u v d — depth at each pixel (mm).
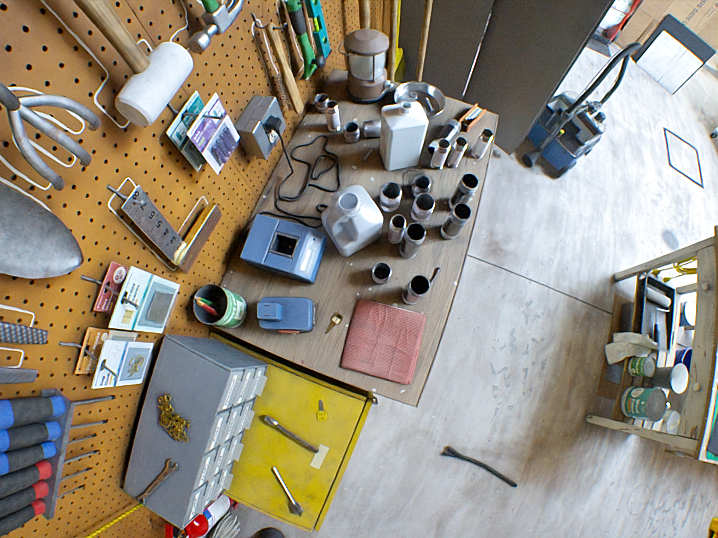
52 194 254
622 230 1685
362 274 744
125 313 370
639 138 1862
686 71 1753
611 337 1533
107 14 187
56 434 283
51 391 301
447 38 1250
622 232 1682
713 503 1192
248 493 666
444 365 1551
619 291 1596
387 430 1487
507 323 1586
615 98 1959
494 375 1528
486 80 1407
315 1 552
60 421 298
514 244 1681
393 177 798
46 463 274
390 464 1444
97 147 294
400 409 1509
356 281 741
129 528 528
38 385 283
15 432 225
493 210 1730
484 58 1294
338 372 696
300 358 705
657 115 1929
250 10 432
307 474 678
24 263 217
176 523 451
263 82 590
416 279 641
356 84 787
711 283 859
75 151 213
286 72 581
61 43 190
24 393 261
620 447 1376
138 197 371
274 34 482
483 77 1404
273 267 673
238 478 676
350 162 811
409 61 1486
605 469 1352
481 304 1614
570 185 1762
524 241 1684
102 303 364
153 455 484
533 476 1384
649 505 1257
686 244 1648
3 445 204
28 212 208
